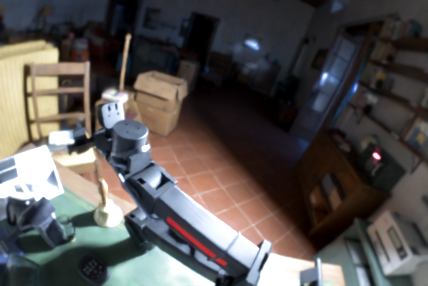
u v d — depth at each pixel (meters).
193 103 3.567
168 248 0.318
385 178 1.076
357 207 1.261
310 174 1.976
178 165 1.898
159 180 0.306
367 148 1.318
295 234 1.527
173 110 2.137
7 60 0.599
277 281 0.430
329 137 1.830
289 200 1.942
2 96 0.647
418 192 0.862
